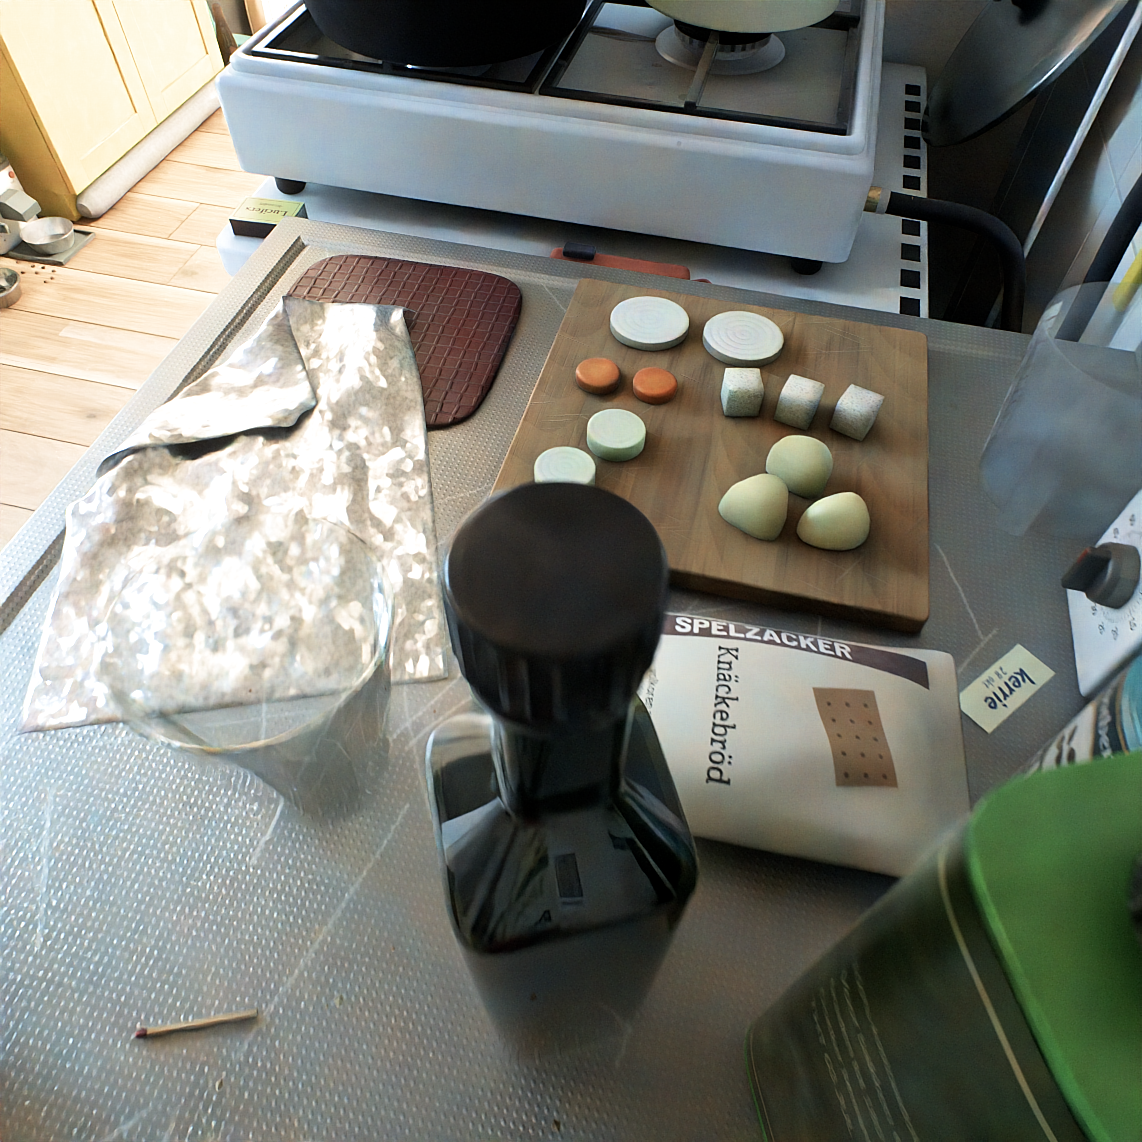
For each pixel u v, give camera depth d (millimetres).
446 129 660
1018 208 939
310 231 640
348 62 666
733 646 367
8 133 2059
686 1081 315
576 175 664
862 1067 202
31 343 1923
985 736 403
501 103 645
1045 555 471
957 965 151
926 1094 171
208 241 2182
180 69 2440
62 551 452
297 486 485
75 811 371
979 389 554
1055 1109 129
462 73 726
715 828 339
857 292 691
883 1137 196
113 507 463
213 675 412
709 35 700
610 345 549
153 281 2074
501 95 642
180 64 2435
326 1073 314
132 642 423
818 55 769
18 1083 310
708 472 483
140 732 395
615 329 548
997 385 557
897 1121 187
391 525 473
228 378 527
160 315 1995
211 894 352
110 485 469
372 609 438
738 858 365
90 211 2192
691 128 626
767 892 357
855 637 435
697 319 568
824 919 351
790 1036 256
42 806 372
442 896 353
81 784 379
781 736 338
